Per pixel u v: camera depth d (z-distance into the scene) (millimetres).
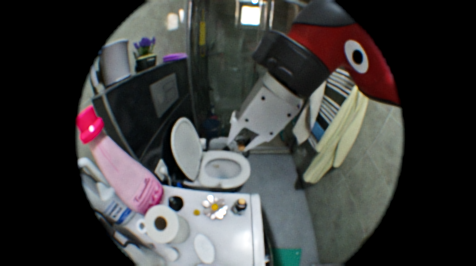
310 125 1122
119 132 256
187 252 211
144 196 232
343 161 714
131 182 199
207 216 315
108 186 176
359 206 441
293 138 1597
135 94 316
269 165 1539
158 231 179
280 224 947
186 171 716
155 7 263
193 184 837
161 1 268
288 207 1091
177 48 699
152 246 190
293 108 159
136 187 212
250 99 176
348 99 545
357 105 503
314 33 79
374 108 409
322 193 912
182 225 229
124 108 270
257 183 1329
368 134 476
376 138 405
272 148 1707
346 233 448
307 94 134
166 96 538
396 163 228
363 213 381
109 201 157
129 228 203
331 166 857
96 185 145
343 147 654
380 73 64
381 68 58
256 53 124
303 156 1384
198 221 298
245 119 183
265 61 121
